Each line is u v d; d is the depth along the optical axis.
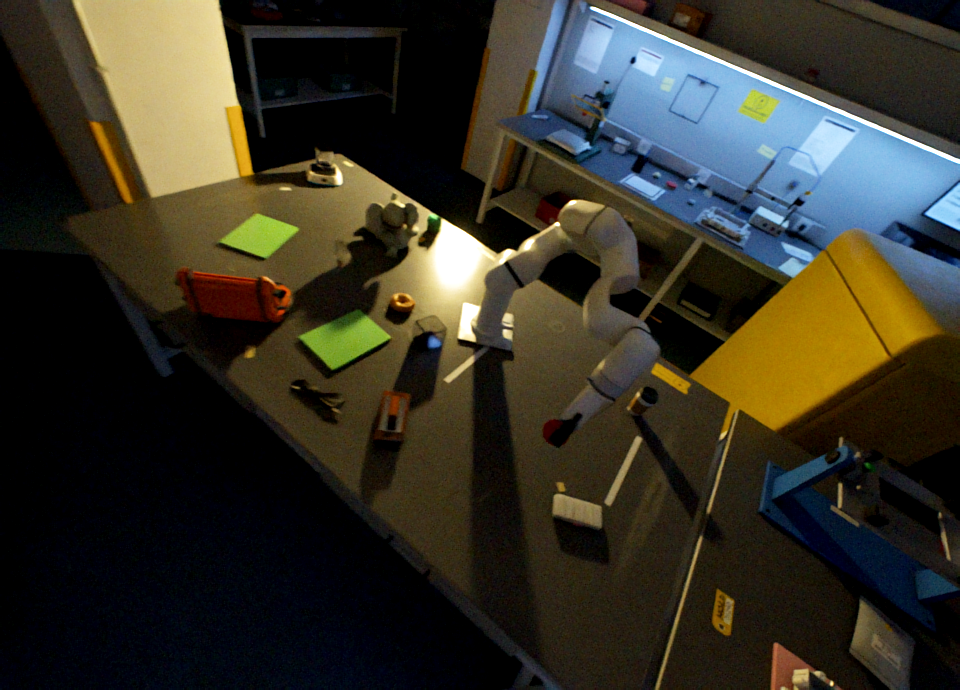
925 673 1.050
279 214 1.638
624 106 3.098
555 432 0.906
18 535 1.459
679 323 3.363
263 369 1.160
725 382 2.290
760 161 2.802
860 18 2.251
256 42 5.194
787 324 1.989
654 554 1.082
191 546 1.562
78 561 1.453
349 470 1.031
